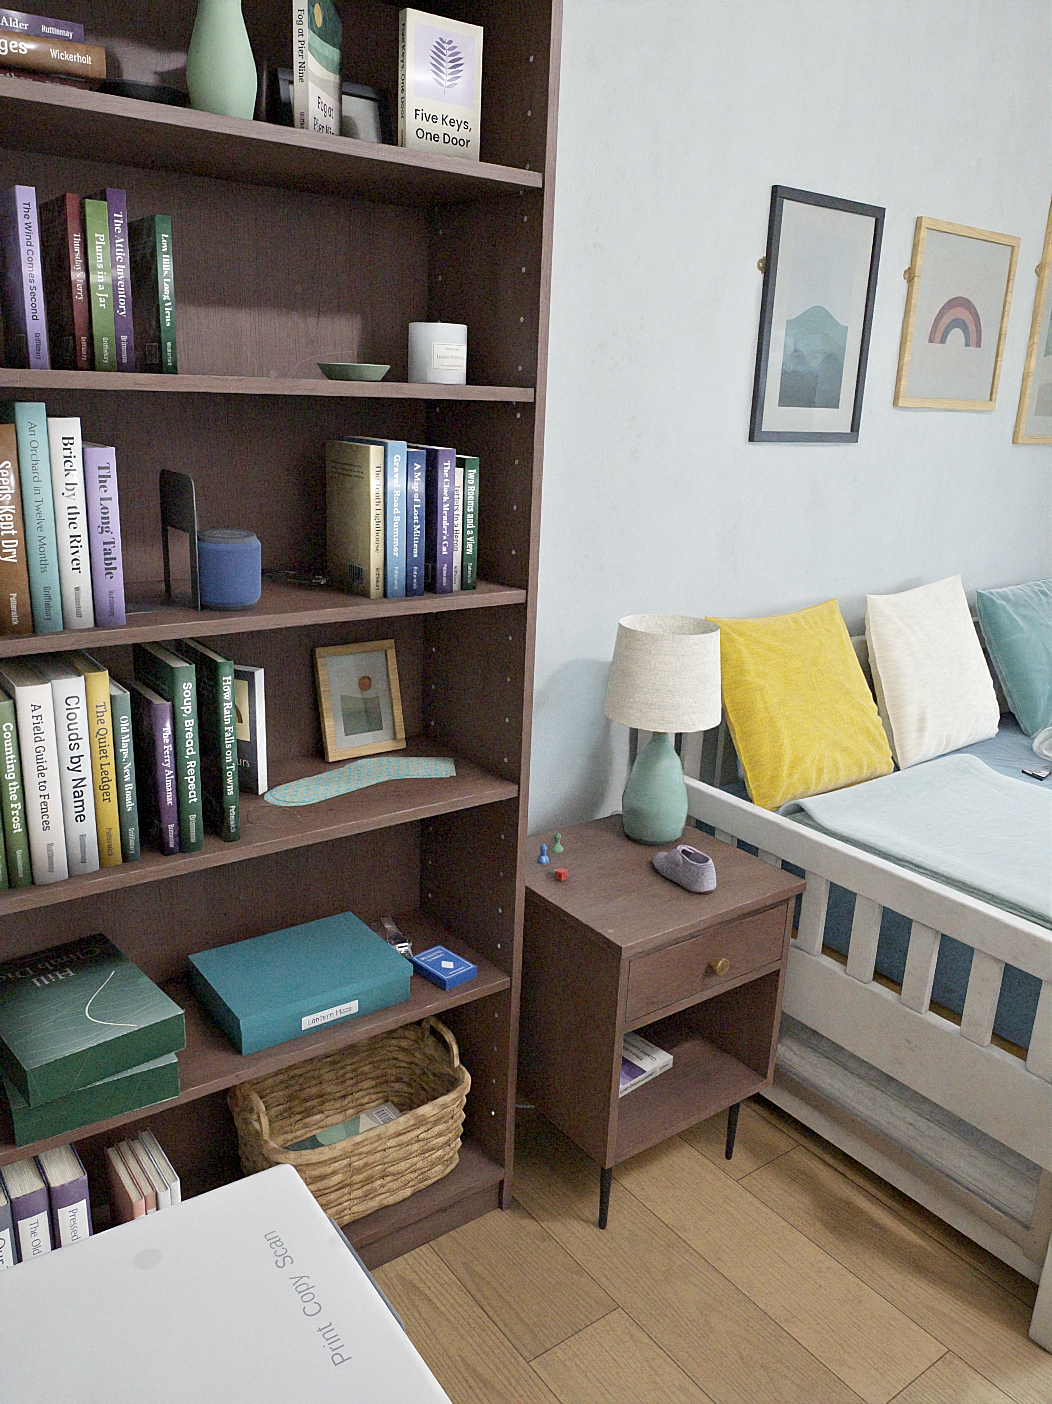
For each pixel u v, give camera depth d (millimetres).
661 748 1925
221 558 1300
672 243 1942
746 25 1918
